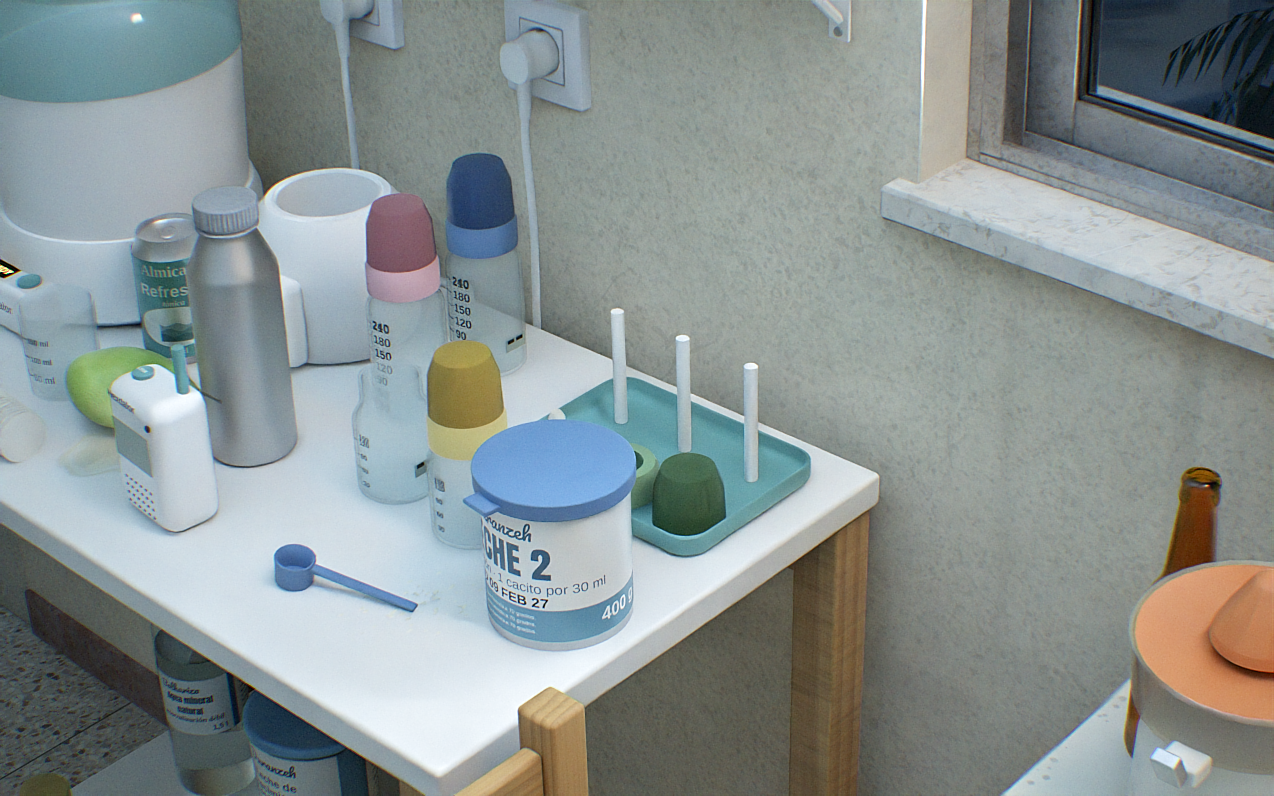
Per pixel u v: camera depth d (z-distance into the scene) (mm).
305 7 2003
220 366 1677
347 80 1946
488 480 1480
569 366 1847
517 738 1459
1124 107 1576
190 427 1608
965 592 1734
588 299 1899
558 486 1472
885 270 1658
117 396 1619
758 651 1932
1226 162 1526
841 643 1750
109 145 1831
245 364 1676
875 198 1636
